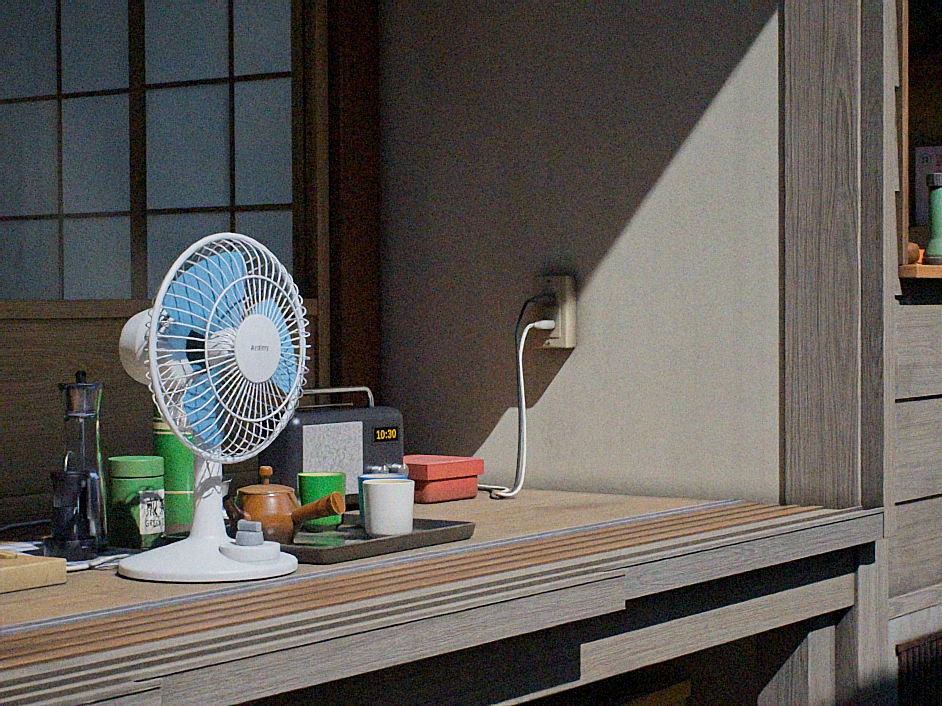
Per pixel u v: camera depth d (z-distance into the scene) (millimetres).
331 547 2472
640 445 3333
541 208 3433
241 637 1953
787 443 3175
